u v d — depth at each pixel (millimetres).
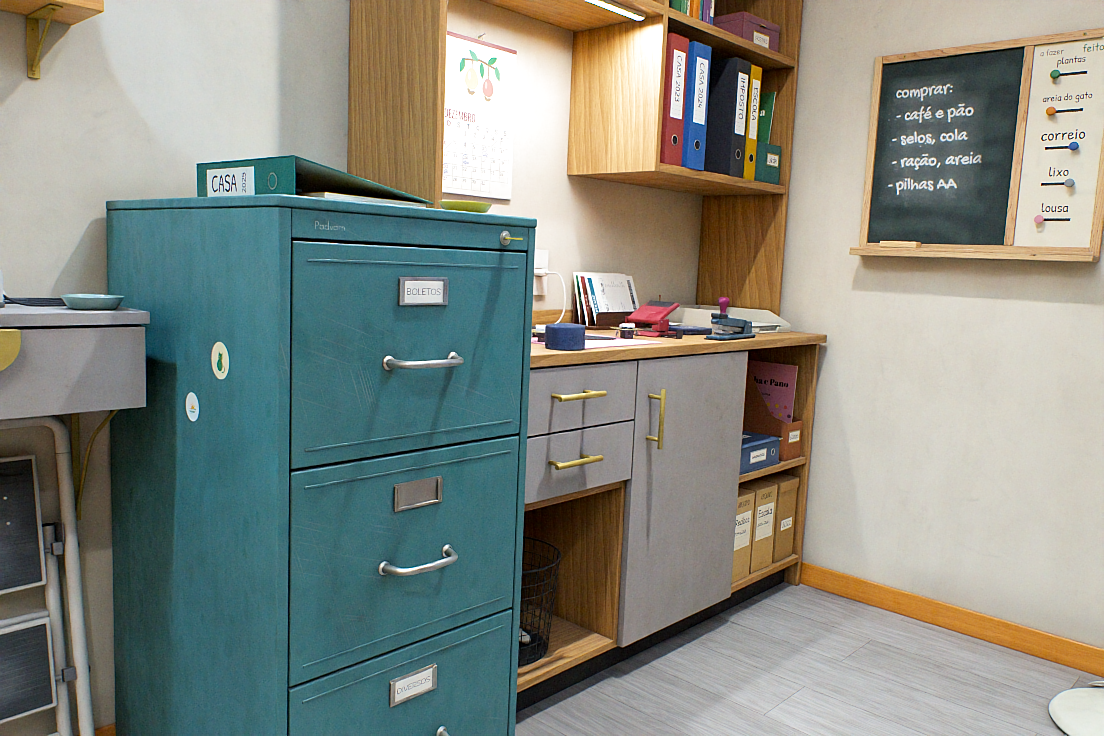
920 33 2348
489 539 1430
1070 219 2122
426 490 1319
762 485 2492
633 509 1955
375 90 1748
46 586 1464
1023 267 2207
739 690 1982
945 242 2326
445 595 1373
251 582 1197
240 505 1207
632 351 1880
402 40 1679
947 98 2302
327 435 1179
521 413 1453
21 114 1389
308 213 1121
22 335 1161
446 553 1350
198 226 1246
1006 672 2133
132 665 1520
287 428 1134
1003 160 2217
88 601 1552
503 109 2127
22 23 1376
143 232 1380
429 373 1297
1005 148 2212
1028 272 2200
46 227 1434
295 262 1114
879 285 2465
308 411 1153
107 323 1235
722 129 2374
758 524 2465
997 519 2285
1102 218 2069
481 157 2093
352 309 1185
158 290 1353
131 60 1500
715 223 2778
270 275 1113
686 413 2067
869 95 2453
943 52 2295
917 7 2349
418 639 1342
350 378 1196
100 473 1541
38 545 1432
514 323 1415
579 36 2268
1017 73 2183
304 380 1144
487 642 1455
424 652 1354
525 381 1450
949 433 2356
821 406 2607
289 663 1179
